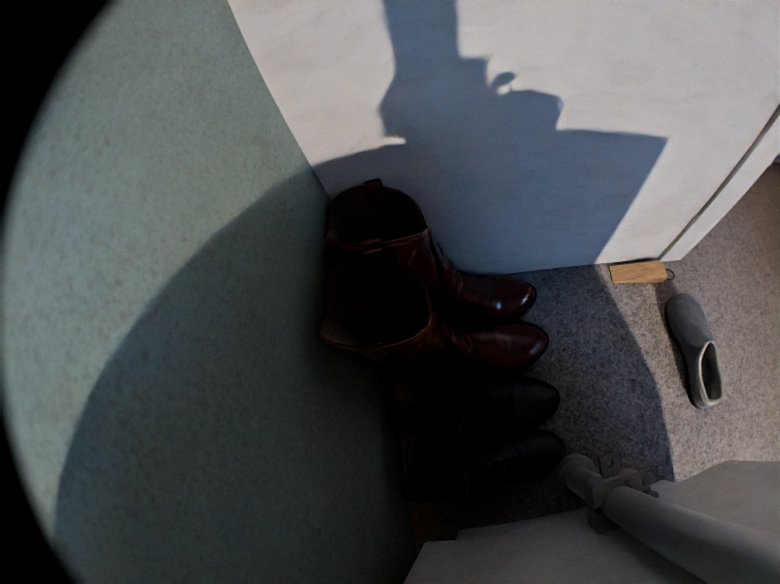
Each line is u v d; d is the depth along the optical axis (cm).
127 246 6.3
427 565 24.1
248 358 15.6
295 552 13.8
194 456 9.0
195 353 10.9
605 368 51.4
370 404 37.4
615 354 52.3
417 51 17.4
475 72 20.2
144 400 6.8
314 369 24.5
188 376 10.1
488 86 21.7
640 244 53.3
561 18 15.1
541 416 45.3
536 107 24.4
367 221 34.5
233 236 14.8
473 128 26.3
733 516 16.9
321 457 22.1
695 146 28.4
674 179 35.1
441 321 32.5
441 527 41.7
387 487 36.1
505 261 53.8
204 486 8.9
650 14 13.1
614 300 56.4
